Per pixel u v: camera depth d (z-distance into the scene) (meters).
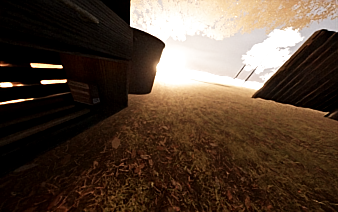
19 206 0.145
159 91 1.046
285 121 0.794
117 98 0.501
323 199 0.242
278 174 0.290
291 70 1.640
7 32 0.124
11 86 0.349
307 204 0.224
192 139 0.372
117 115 0.435
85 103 0.463
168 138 0.352
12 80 0.346
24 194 0.157
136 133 0.345
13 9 0.112
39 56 0.385
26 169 0.189
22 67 0.356
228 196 0.209
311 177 0.302
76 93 0.436
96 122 0.348
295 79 1.694
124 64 0.386
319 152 0.455
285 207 0.210
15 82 0.362
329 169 0.354
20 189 0.162
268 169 0.301
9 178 0.172
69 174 0.194
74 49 0.200
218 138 0.410
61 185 0.176
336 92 1.658
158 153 0.282
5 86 0.340
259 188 0.239
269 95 1.933
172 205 0.178
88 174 0.200
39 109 0.341
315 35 1.406
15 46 0.325
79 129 0.301
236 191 0.222
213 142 0.378
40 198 0.157
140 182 0.204
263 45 12.532
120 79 0.431
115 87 0.463
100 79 0.458
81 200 0.163
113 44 0.263
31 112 0.324
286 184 0.263
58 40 0.158
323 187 0.276
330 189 0.274
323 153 0.453
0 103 0.364
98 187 0.183
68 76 0.498
